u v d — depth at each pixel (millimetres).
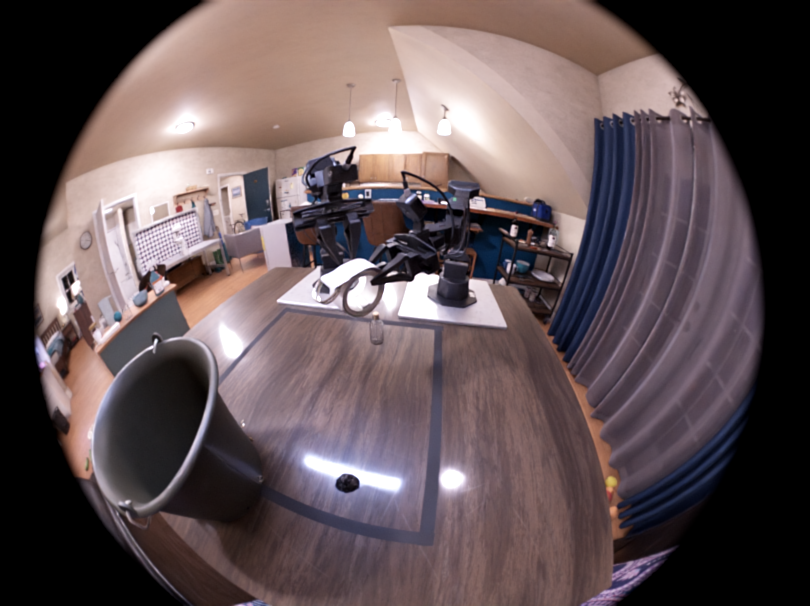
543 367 521
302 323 682
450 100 1506
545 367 521
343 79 1492
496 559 143
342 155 4513
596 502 166
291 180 4296
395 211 1706
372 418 406
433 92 1548
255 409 384
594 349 1173
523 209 2146
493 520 211
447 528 211
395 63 1208
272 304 782
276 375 481
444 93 1425
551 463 282
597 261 1112
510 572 112
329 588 101
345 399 443
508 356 569
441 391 471
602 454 717
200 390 263
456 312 743
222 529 131
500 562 136
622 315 887
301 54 804
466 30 539
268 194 3960
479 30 508
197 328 607
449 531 206
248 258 3823
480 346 609
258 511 195
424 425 395
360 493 268
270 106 1763
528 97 835
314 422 384
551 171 1294
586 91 581
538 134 1000
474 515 226
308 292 845
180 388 241
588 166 1002
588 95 598
